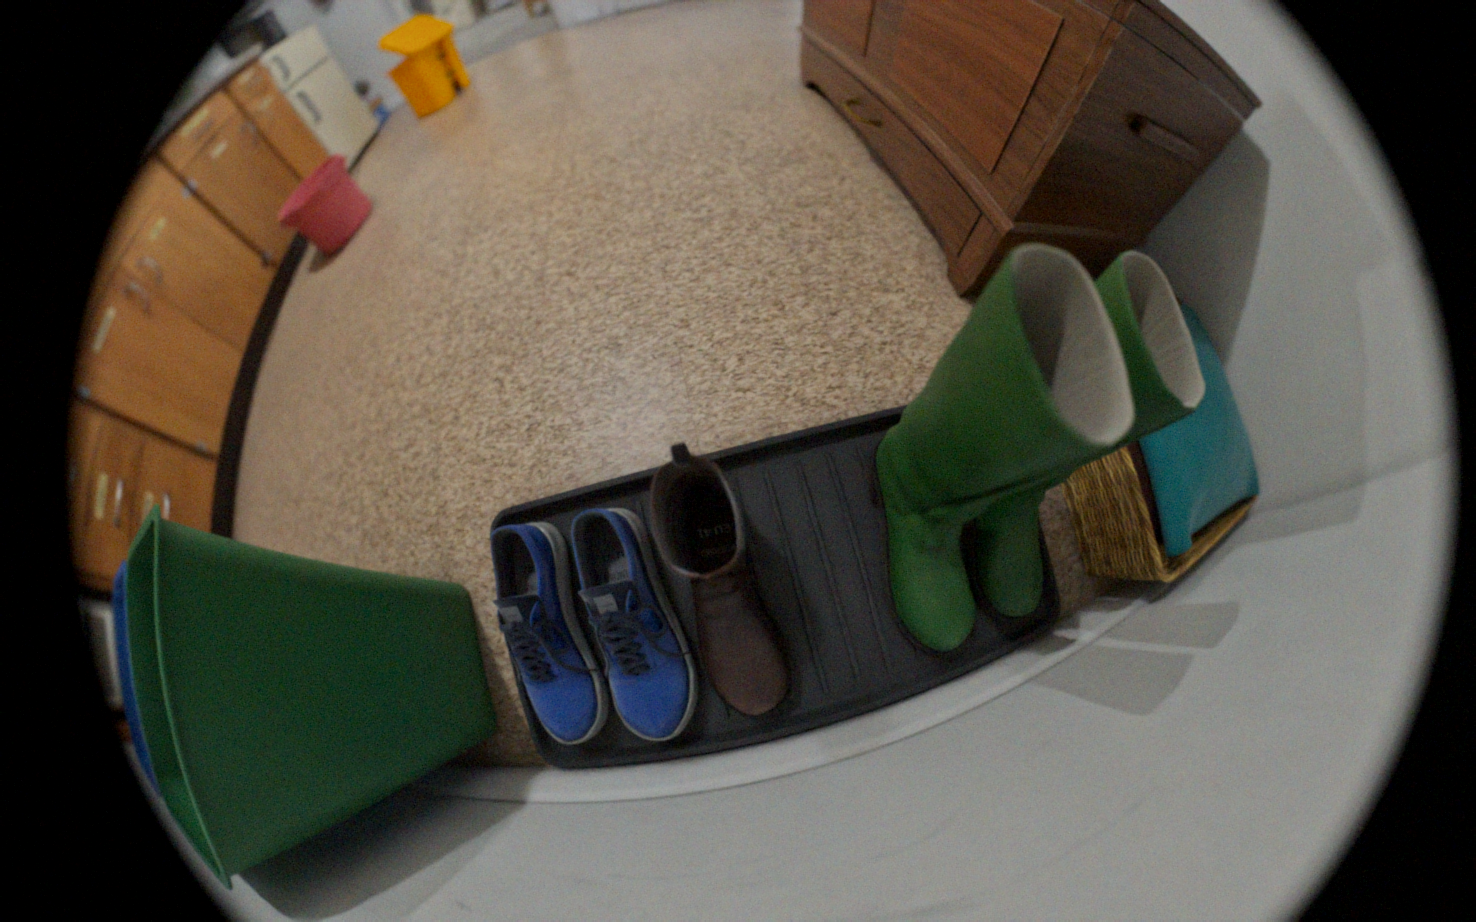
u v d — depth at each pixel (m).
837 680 0.468
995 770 0.241
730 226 0.662
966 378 0.244
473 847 0.219
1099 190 0.357
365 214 0.755
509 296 0.629
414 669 0.323
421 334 0.616
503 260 0.657
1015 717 0.311
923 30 0.357
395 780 0.221
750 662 0.419
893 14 0.388
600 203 0.691
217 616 0.099
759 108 0.797
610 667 0.414
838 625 0.486
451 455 0.548
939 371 0.288
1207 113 0.169
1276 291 0.253
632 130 0.776
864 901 0.149
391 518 0.518
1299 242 0.172
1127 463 0.374
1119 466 0.393
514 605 0.383
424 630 0.366
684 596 0.495
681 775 0.378
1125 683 0.257
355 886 0.098
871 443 0.548
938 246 0.657
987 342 0.211
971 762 0.269
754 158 0.725
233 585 0.123
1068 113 0.251
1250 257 0.281
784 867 0.202
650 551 0.489
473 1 1.679
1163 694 0.203
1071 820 0.144
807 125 0.771
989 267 0.529
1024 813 0.175
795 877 0.188
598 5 1.148
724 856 0.227
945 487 0.324
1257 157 0.174
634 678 0.408
